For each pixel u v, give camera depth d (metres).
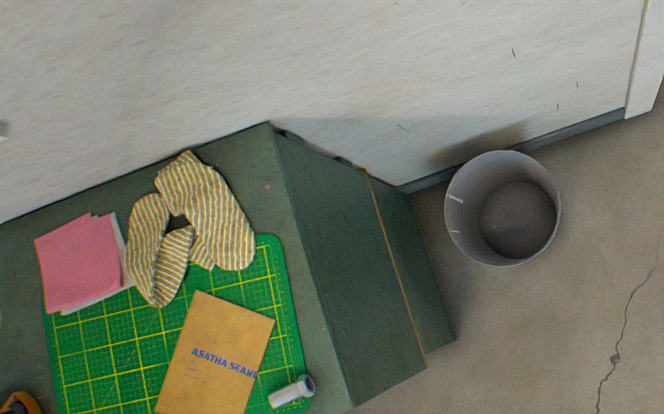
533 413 1.909
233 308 1.042
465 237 1.730
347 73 1.029
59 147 0.895
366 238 1.402
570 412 1.910
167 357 1.037
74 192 1.069
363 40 0.940
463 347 1.929
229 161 1.076
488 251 1.869
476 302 1.943
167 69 0.812
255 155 1.077
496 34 1.090
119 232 1.060
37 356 1.039
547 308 1.942
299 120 1.144
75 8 0.626
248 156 1.077
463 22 1.002
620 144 1.996
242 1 0.733
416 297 1.669
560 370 1.923
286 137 1.150
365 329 1.209
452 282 1.949
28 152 0.871
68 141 0.889
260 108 1.035
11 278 1.053
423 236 1.963
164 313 1.045
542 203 1.971
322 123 1.198
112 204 1.067
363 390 1.099
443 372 1.921
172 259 1.046
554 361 1.926
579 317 1.940
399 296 1.493
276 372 1.036
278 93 1.006
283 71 0.941
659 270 1.955
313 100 1.082
